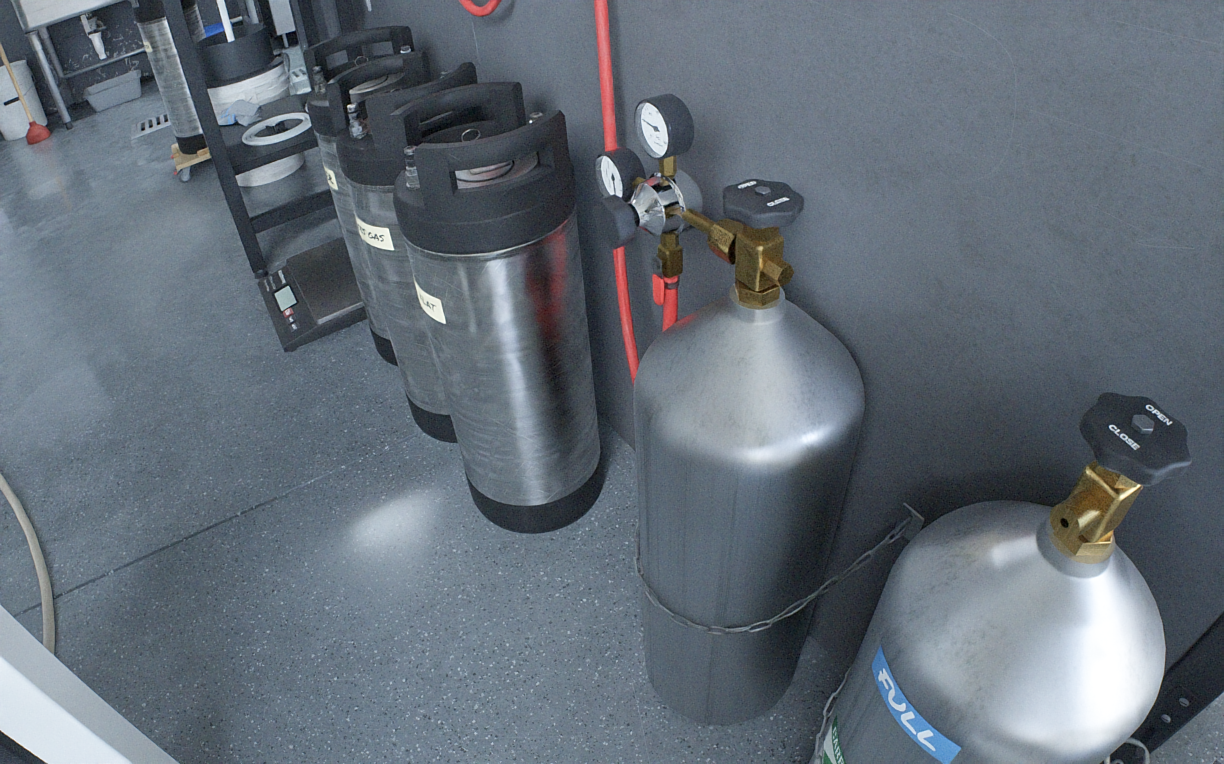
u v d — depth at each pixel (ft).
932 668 1.339
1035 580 1.255
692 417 1.911
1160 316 1.316
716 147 2.456
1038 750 1.205
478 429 3.365
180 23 4.597
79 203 8.053
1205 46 1.032
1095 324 1.468
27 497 4.223
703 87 2.373
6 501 4.204
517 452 3.406
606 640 3.305
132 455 4.471
